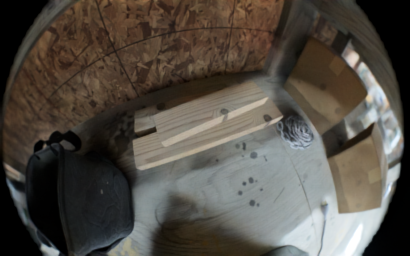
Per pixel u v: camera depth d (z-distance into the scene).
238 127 0.337
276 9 0.242
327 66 0.224
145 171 0.315
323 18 0.213
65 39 0.112
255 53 0.445
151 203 0.272
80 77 0.250
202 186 0.298
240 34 0.347
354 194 0.138
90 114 0.402
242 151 0.343
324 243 0.141
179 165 0.325
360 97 0.134
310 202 0.247
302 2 0.150
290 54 0.410
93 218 0.112
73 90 0.266
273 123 0.388
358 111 0.284
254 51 0.434
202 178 0.308
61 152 0.101
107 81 0.330
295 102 0.442
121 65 0.309
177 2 0.200
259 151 0.341
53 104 0.233
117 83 0.359
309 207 0.240
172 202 0.277
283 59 0.435
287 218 0.236
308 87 0.347
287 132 0.371
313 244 0.160
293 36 0.313
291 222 0.227
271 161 0.325
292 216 0.237
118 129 0.380
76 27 0.112
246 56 0.452
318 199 0.245
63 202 0.069
